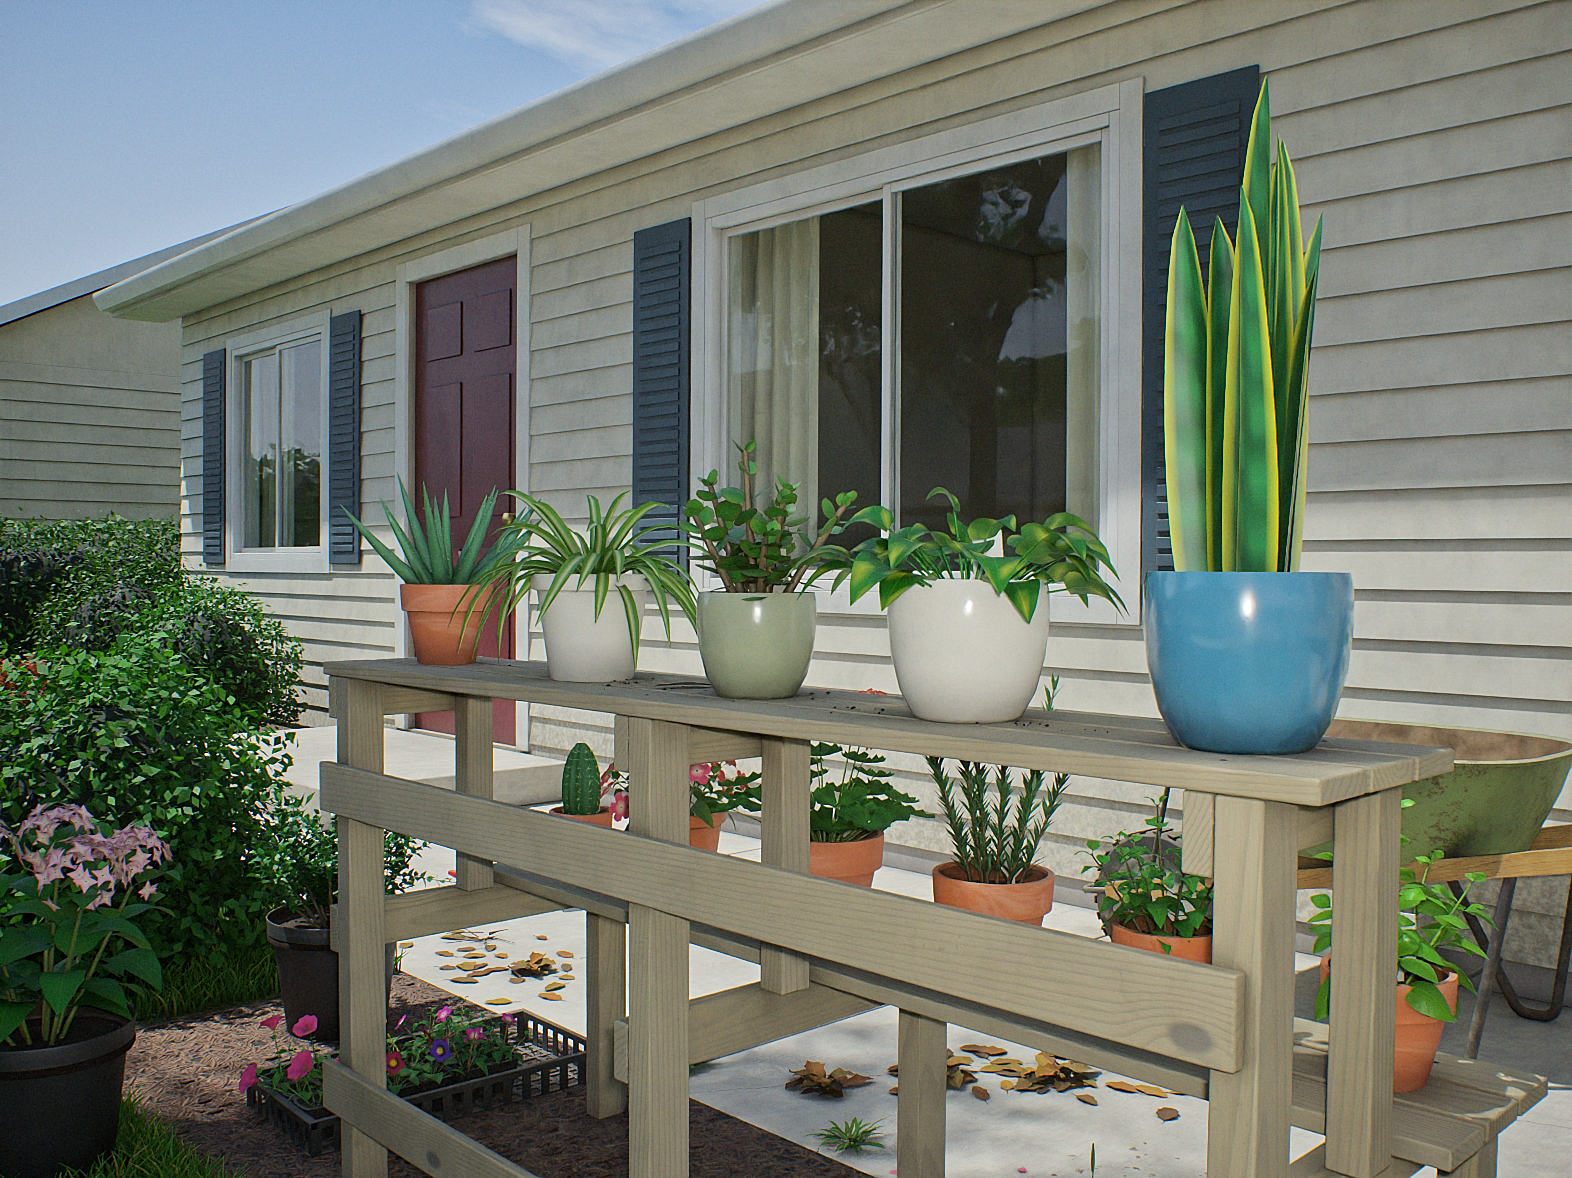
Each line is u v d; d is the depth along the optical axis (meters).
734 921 1.332
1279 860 0.976
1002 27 3.893
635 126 4.810
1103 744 1.109
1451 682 3.090
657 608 5.139
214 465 8.114
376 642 6.718
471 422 6.161
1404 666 3.169
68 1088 1.939
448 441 6.290
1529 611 2.972
